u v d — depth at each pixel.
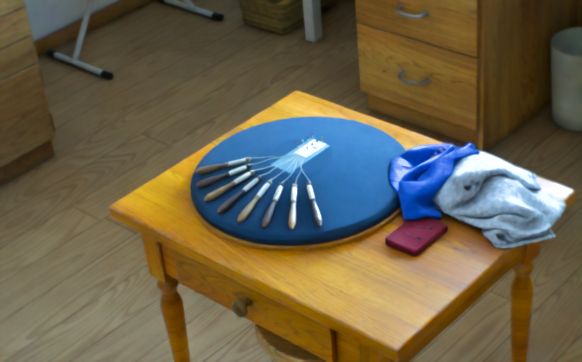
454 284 1.921
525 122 3.683
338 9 4.493
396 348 1.803
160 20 4.540
